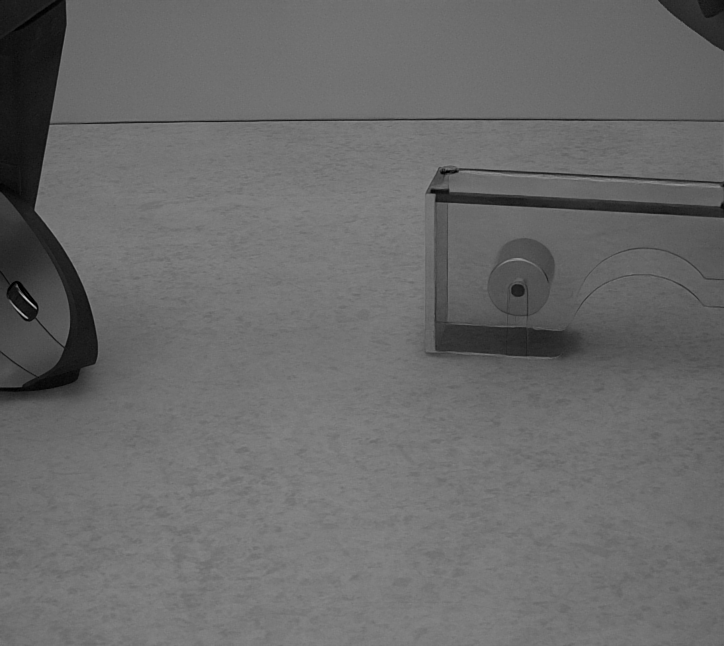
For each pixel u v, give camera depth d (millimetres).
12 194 724
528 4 1037
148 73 1072
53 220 910
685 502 603
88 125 1082
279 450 651
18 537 593
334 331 757
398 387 701
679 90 1048
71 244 874
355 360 728
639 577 557
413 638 528
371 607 546
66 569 572
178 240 874
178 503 614
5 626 539
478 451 646
